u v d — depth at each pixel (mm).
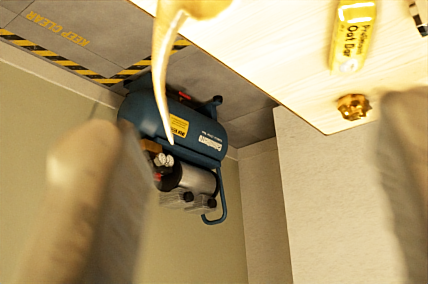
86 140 65
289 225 1799
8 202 1371
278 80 467
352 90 498
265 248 2382
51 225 57
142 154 72
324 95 506
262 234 2417
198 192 1823
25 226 1399
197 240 2131
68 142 67
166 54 235
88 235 55
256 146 2582
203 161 1859
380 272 1525
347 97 503
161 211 1980
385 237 1550
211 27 374
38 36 1499
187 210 1844
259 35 390
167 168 1684
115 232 60
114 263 59
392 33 396
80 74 1764
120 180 64
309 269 1694
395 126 58
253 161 2582
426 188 50
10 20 1398
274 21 372
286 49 413
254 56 421
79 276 51
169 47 232
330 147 1782
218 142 1915
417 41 409
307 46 410
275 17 367
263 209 2456
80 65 1703
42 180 1508
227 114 2222
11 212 1370
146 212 73
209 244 2199
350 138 1739
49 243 55
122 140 66
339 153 1751
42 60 1632
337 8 345
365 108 503
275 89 485
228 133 2441
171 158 1690
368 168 1661
